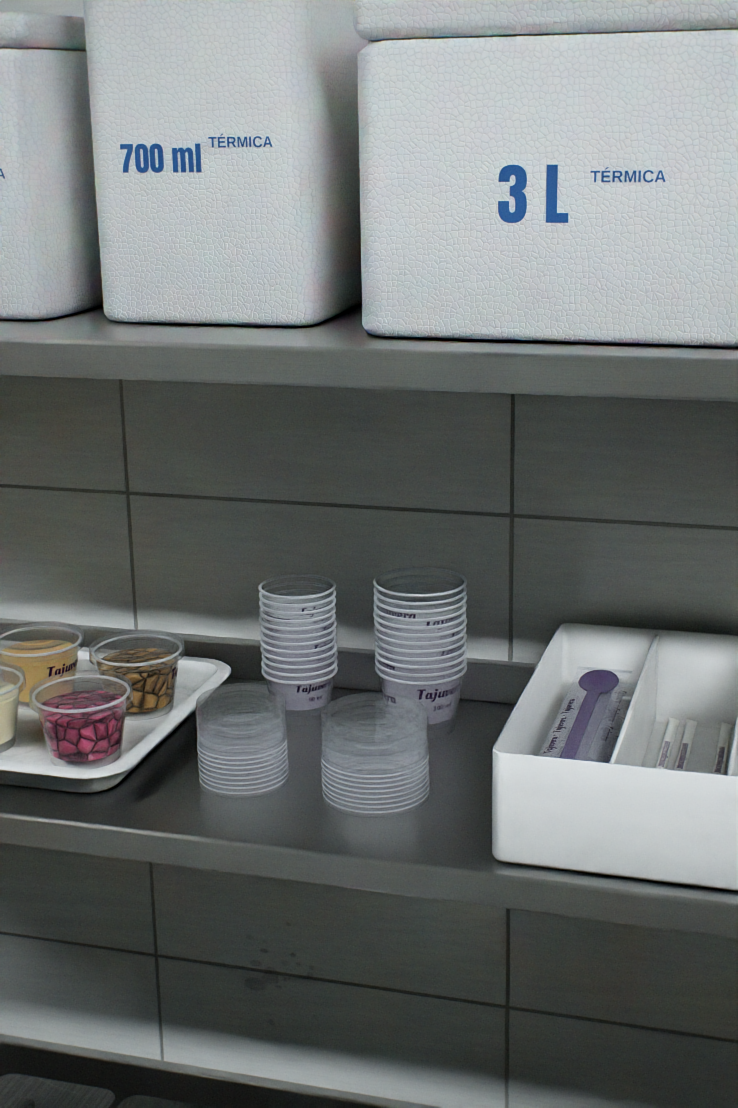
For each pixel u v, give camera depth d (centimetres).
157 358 85.5
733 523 106.0
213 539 117.6
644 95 77.3
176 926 128.4
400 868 90.0
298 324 89.5
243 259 89.0
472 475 110.4
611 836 87.0
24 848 130.6
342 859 90.9
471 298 82.8
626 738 91.9
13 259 93.1
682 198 78.1
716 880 85.9
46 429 119.1
